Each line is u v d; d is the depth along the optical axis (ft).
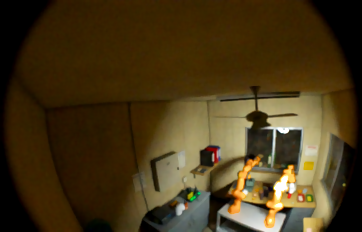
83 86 1.533
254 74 1.830
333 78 1.269
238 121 8.253
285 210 6.077
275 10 0.380
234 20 0.549
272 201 4.270
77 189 3.172
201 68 1.530
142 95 3.603
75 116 3.334
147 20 0.534
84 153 3.535
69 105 3.025
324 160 4.036
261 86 3.149
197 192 6.921
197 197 6.645
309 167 5.271
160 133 6.138
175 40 0.797
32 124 1.112
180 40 0.803
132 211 4.743
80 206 3.118
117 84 1.859
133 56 0.972
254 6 0.399
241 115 8.073
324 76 1.313
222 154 9.262
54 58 0.583
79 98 2.349
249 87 3.279
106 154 4.153
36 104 1.436
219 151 8.943
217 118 9.197
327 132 3.936
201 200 6.331
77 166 3.299
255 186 7.256
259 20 0.505
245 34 0.690
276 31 0.572
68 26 0.371
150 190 5.583
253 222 4.712
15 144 0.478
